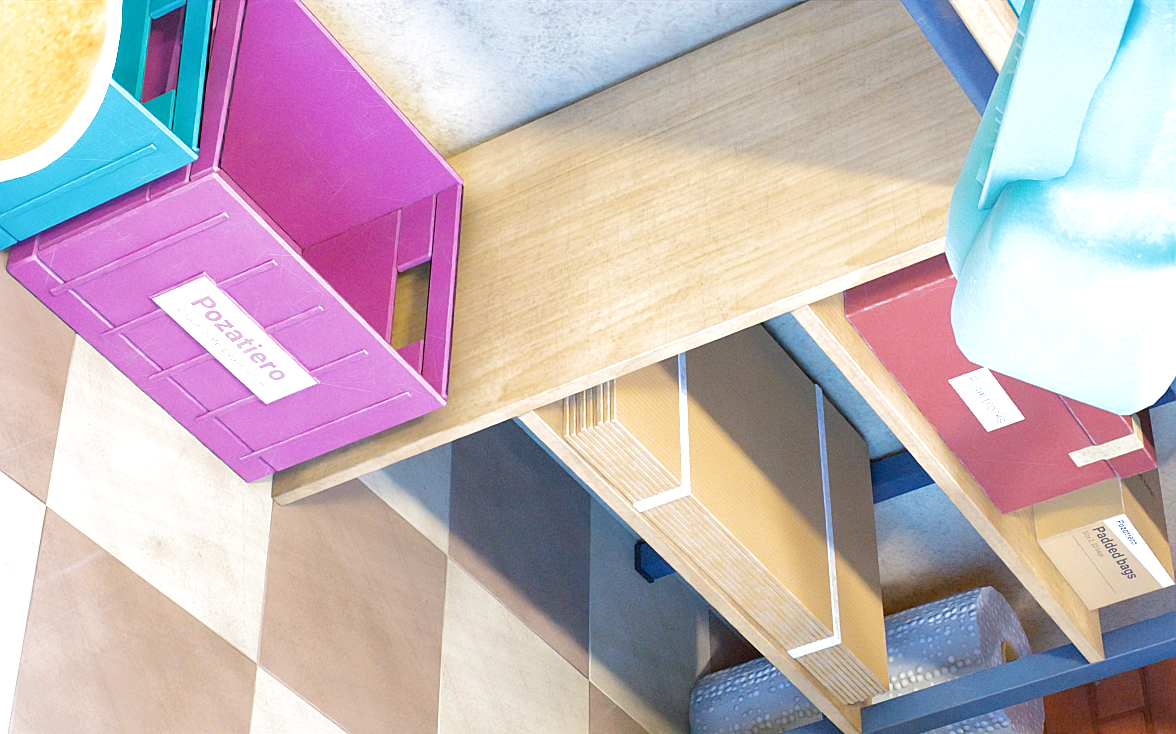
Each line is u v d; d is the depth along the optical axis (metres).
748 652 3.457
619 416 2.469
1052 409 2.499
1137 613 3.401
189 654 2.342
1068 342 0.167
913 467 3.078
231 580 2.441
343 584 2.614
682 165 2.491
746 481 2.696
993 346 0.170
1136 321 0.164
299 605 2.529
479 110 2.665
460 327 2.536
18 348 2.271
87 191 2.208
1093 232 0.164
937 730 3.071
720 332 2.349
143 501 2.359
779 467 2.792
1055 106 0.159
